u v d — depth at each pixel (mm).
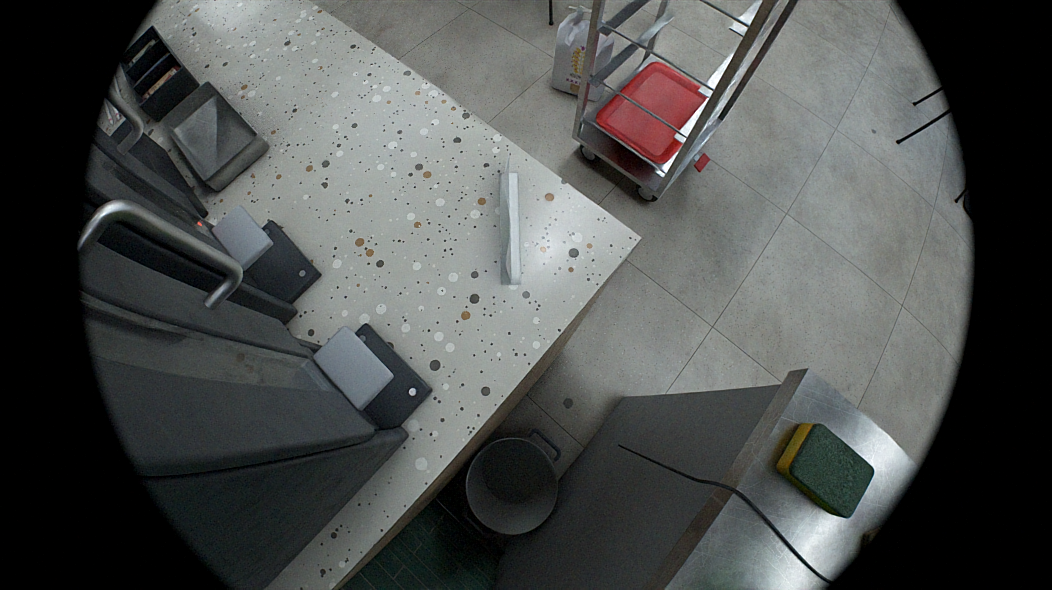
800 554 352
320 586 348
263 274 456
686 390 1264
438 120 553
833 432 398
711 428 543
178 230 183
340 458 253
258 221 498
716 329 1336
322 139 544
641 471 655
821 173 1567
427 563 723
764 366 1287
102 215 141
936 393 1221
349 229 492
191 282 299
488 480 1173
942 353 1275
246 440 156
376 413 400
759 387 503
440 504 1051
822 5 1994
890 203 1516
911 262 1417
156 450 105
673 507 466
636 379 1279
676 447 603
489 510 1009
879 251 1436
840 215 1494
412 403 404
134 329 197
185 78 560
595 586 469
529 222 494
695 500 434
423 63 1790
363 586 522
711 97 924
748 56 1811
